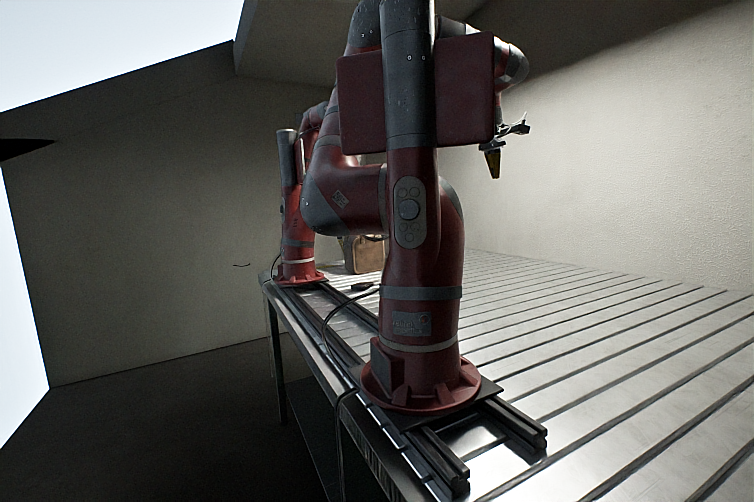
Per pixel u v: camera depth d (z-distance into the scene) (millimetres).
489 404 504
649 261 1394
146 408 2134
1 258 2096
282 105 3036
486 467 424
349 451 1364
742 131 1117
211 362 2725
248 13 2066
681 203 1280
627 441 455
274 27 2085
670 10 1241
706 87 1181
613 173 1473
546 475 408
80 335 2498
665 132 1297
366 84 536
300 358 2712
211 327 2941
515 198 1938
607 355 691
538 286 1220
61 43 1818
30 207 2290
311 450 1381
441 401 486
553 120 1684
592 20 1475
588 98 1527
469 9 1999
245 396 2210
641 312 917
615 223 1490
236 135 2875
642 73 1339
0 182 2197
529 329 843
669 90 1271
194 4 2059
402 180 489
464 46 491
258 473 1568
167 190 2671
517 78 865
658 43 1284
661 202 1334
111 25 1873
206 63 2709
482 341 788
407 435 460
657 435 463
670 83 1266
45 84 2118
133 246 2600
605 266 1548
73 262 2433
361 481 1215
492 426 499
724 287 1201
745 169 1122
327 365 718
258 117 2947
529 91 1780
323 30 2153
